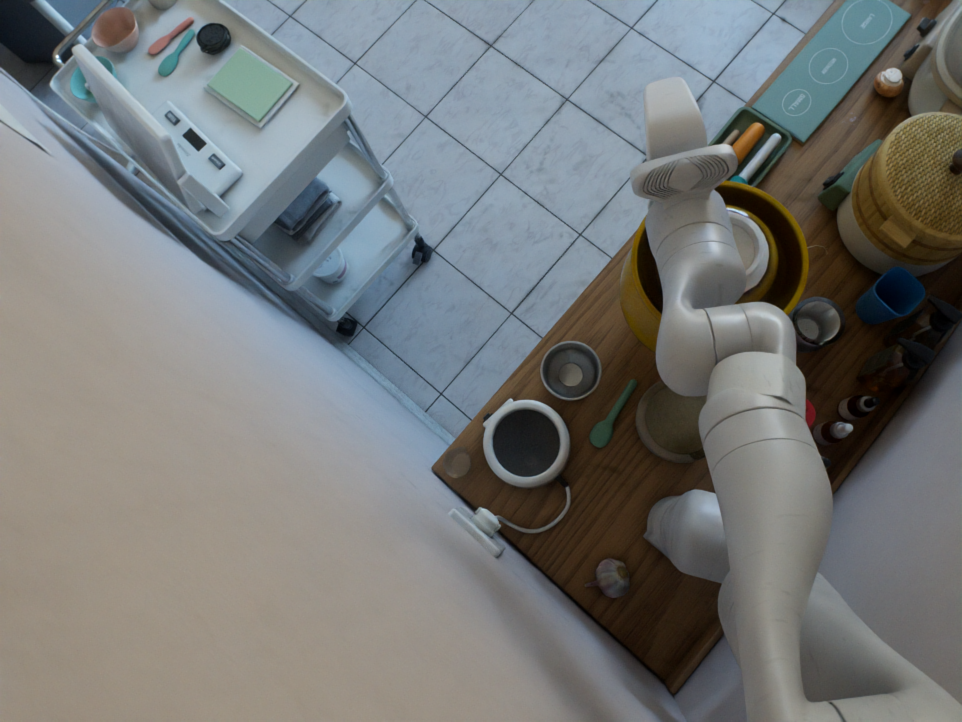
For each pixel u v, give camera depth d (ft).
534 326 6.449
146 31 4.537
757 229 2.574
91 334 1.296
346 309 6.016
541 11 7.182
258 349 2.720
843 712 0.979
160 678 0.595
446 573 1.786
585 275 6.507
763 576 1.171
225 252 6.443
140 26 4.554
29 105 4.102
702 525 2.213
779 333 1.566
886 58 3.656
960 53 3.327
